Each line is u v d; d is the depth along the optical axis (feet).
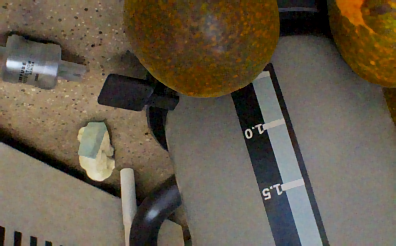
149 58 0.587
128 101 0.835
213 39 0.532
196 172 0.779
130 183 1.259
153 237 1.039
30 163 1.068
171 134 0.888
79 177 1.292
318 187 0.640
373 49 0.642
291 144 0.678
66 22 0.817
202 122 0.787
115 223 1.260
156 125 1.028
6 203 0.947
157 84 0.896
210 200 0.733
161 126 1.047
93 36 0.858
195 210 0.776
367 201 0.630
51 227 1.035
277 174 0.664
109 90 0.800
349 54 0.692
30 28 0.813
